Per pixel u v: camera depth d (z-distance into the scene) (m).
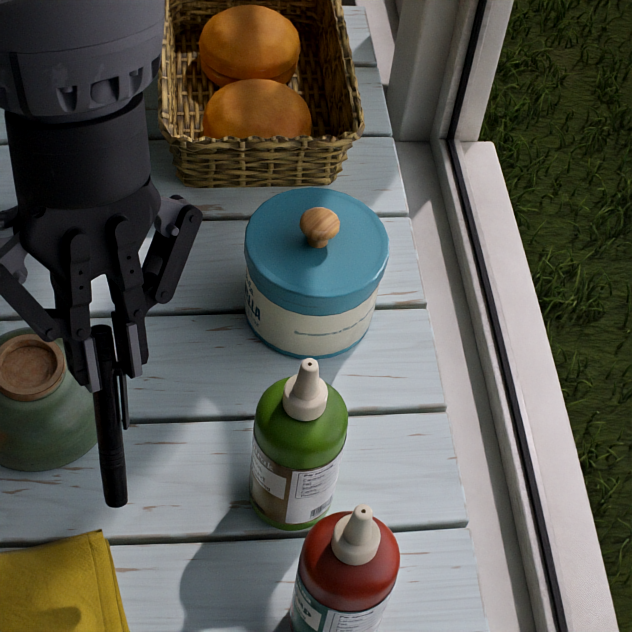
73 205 0.575
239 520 0.806
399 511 0.821
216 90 1.064
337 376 0.887
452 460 0.850
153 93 1.062
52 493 0.804
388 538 0.673
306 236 0.858
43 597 0.751
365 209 0.879
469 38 1.076
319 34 1.108
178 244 0.646
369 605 0.669
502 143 2.101
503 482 0.980
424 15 1.087
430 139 1.219
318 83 1.081
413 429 0.864
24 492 0.803
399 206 1.000
